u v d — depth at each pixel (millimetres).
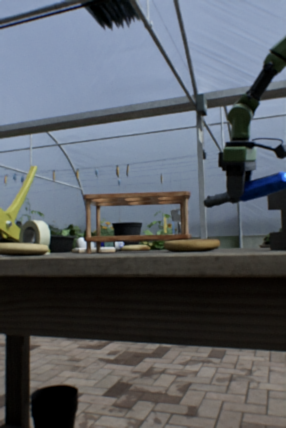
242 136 849
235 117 850
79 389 2199
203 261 331
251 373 2401
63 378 2397
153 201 595
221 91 3256
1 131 4019
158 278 384
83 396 2092
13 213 723
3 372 2545
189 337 369
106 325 399
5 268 401
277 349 342
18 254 452
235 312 357
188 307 372
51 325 421
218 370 2475
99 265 365
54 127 3849
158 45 2226
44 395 1113
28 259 392
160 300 382
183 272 337
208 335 363
